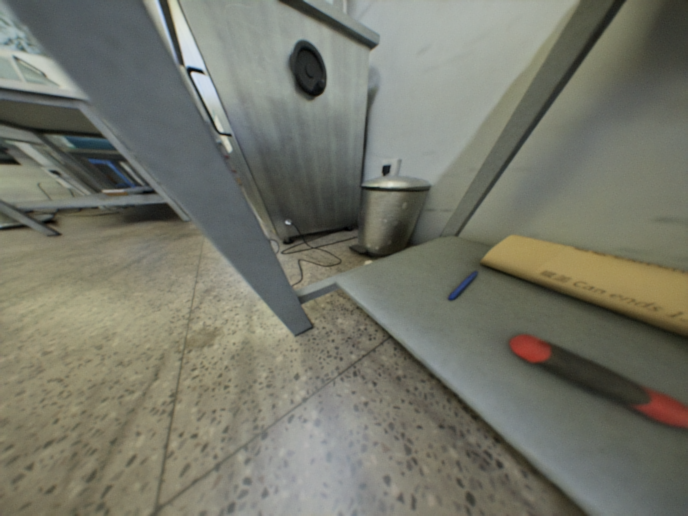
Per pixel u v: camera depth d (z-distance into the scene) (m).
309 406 0.235
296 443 0.202
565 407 0.127
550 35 0.289
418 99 0.487
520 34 0.311
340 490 0.172
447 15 0.369
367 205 0.527
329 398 0.243
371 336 0.337
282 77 0.408
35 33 0.053
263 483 0.176
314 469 0.184
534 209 0.405
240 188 0.112
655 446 0.109
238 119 0.414
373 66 0.542
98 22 0.057
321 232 0.946
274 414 0.227
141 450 0.196
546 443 0.110
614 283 0.192
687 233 0.276
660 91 0.244
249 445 0.201
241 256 0.146
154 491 0.171
